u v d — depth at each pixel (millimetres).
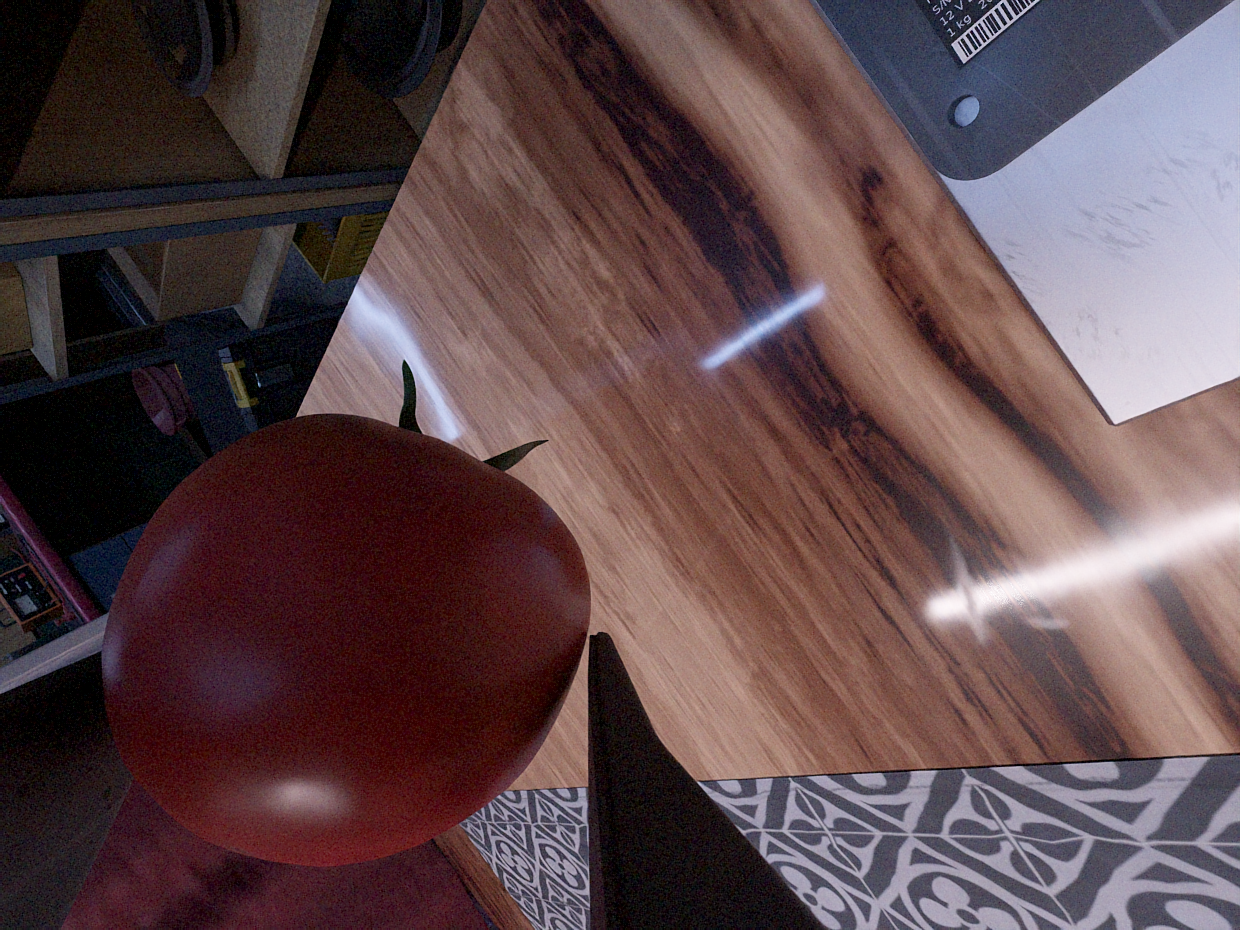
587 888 468
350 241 1360
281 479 66
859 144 159
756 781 294
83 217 789
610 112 195
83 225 799
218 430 1889
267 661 57
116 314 2653
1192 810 181
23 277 895
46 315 909
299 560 61
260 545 61
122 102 882
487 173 234
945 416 175
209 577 60
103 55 894
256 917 555
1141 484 155
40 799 69
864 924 292
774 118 168
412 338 305
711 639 271
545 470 288
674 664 294
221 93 924
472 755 65
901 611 210
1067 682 187
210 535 62
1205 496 148
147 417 2851
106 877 510
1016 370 160
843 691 240
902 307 169
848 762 254
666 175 193
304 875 590
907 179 156
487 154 230
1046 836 213
